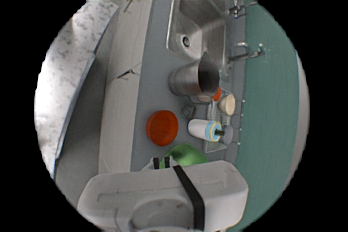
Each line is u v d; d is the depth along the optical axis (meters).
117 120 0.621
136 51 0.505
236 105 0.744
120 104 0.604
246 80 0.718
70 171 0.927
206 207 0.099
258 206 0.574
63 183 0.878
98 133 1.077
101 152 0.919
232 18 0.754
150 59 0.386
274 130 0.581
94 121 1.050
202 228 0.101
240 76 0.737
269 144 0.592
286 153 0.522
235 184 0.118
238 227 0.624
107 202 0.114
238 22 0.756
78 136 0.970
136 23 0.559
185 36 0.707
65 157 0.903
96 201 0.112
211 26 0.744
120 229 0.096
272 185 0.545
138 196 0.123
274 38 0.591
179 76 0.376
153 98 0.403
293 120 0.514
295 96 0.513
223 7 0.693
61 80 0.355
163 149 0.445
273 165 0.562
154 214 0.103
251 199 0.614
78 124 0.966
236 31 0.767
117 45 0.829
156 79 0.406
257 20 0.664
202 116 0.585
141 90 0.377
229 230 0.664
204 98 0.518
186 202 0.108
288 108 0.537
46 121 0.332
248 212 0.608
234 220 0.107
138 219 0.105
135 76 0.481
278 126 0.568
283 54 0.558
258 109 0.654
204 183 0.135
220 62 0.696
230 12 0.696
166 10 0.410
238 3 0.750
